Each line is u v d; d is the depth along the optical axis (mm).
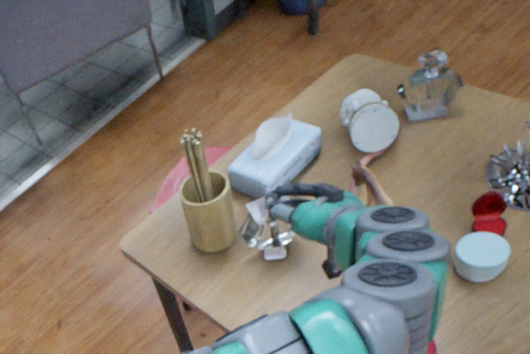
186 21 2933
